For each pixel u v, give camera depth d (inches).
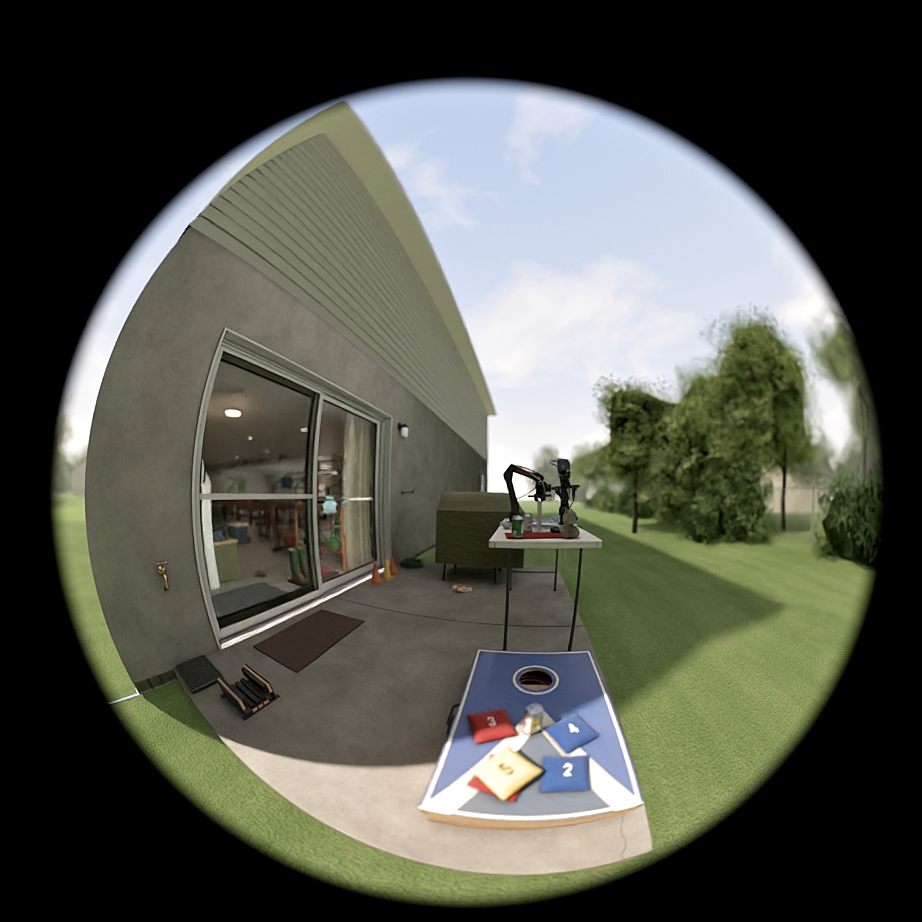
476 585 100.96
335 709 29.09
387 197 66.87
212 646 30.45
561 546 48.02
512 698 30.45
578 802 9.69
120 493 13.61
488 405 449.95
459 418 266.67
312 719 24.96
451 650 53.56
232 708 18.65
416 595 88.80
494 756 17.71
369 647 51.84
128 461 15.43
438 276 144.55
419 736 26.44
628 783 9.92
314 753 17.92
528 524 60.91
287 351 56.33
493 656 42.95
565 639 55.51
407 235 100.95
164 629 18.96
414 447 155.89
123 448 13.77
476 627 65.44
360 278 80.95
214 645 31.13
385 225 85.31
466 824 9.84
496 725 23.80
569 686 31.53
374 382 107.44
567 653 41.48
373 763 19.35
